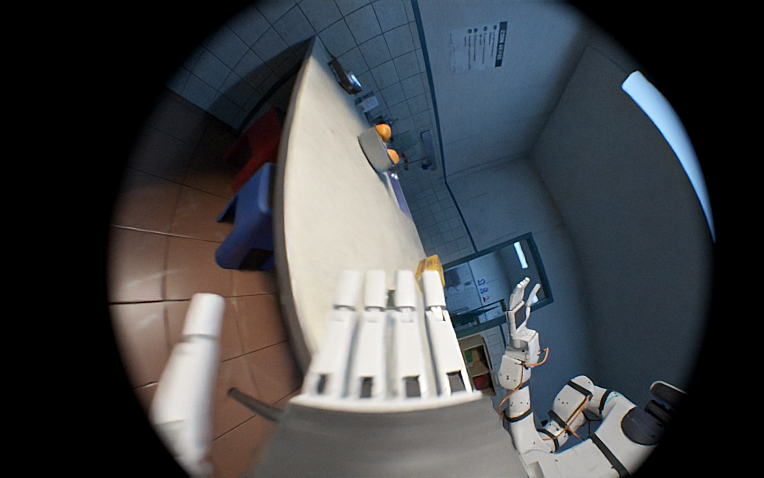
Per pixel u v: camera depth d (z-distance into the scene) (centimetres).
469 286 500.6
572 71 48.4
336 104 28.3
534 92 75.8
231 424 22.1
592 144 74.5
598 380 118.5
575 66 43.5
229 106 35.3
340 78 35.4
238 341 38.7
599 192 89.9
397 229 45.3
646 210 49.9
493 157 168.4
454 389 5.5
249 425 26.8
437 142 128.2
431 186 204.8
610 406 17.0
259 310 52.4
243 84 31.0
